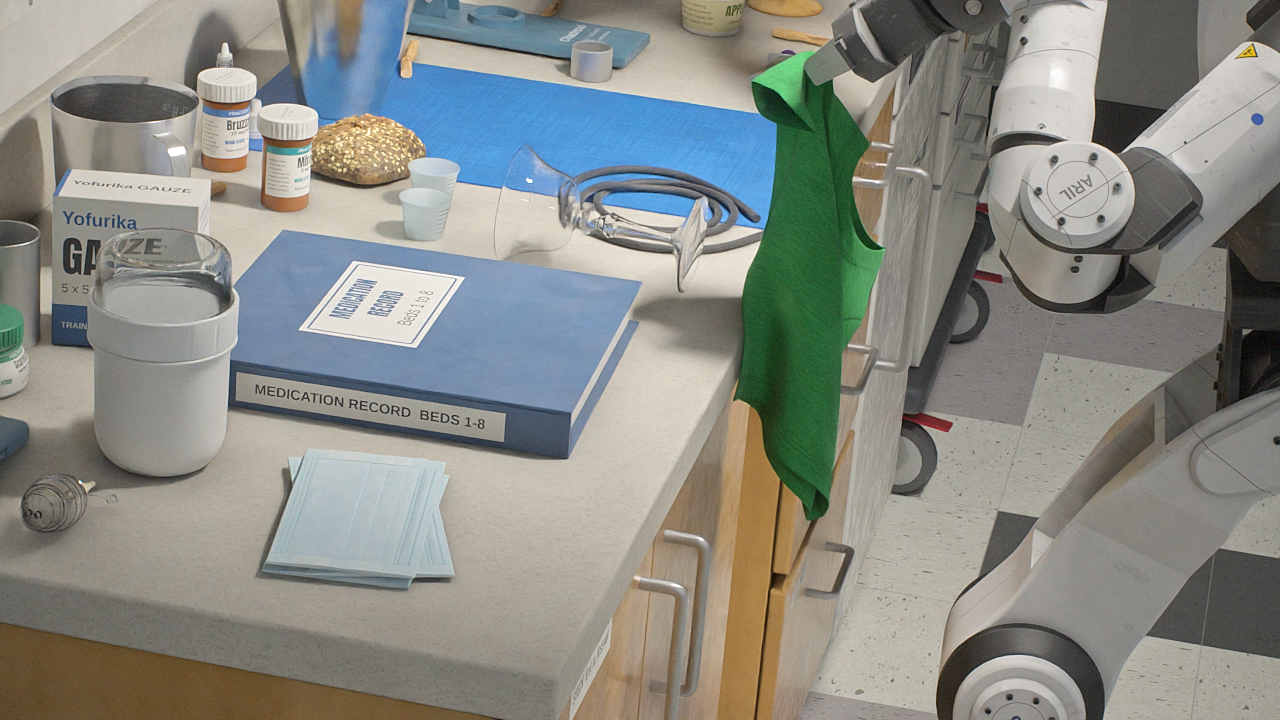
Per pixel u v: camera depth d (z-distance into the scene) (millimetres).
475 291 2413
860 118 3000
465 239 2617
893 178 3545
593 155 2832
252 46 3057
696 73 3087
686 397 2351
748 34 3223
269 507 2123
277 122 2606
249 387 2261
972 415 4640
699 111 2972
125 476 2150
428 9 3138
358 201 2681
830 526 3500
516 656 1958
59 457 2169
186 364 2102
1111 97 5783
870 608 4039
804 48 3193
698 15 3195
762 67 3122
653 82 3049
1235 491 2510
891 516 4298
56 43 2624
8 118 2509
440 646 1962
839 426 3424
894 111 3475
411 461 2179
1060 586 2608
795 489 2481
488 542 2101
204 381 2122
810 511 2496
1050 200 2104
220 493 2137
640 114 2950
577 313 2388
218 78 2698
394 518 2093
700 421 2325
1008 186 2144
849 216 2457
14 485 2123
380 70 2851
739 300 2540
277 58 3028
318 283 2403
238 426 2240
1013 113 2166
